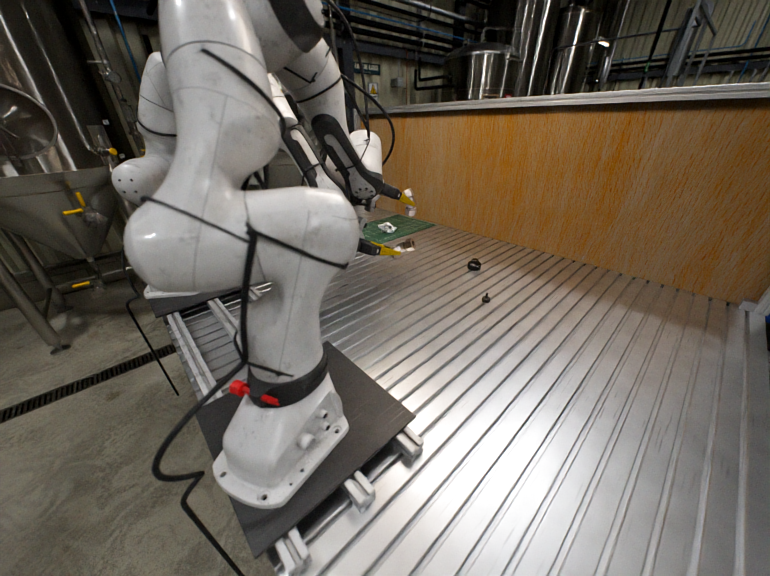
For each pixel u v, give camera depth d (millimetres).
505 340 750
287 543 373
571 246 1156
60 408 1631
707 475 465
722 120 768
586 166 1025
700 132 804
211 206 295
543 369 676
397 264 1161
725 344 723
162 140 728
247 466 399
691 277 928
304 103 569
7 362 1962
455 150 1372
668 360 677
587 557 374
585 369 658
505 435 524
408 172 1630
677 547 380
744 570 359
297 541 370
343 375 607
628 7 6428
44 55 1513
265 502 397
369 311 876
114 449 1418
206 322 841
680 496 432
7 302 2533
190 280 305
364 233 1483
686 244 909
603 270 1085
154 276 293
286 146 684
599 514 415
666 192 899
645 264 1003
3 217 1700
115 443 1445
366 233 1482
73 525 1144
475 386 637
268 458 394
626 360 680
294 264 334
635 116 888
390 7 3751
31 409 1628
